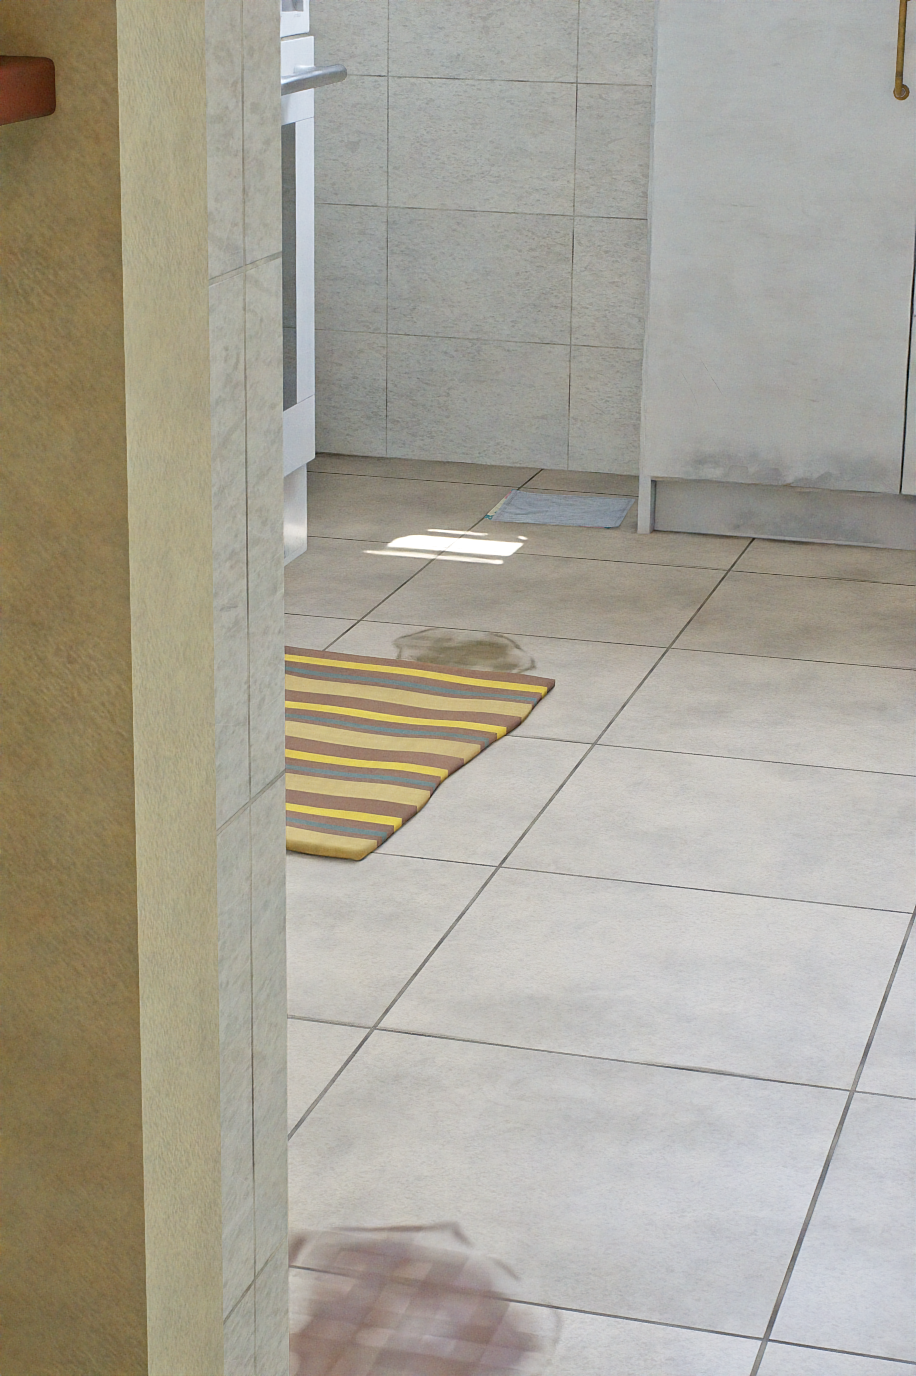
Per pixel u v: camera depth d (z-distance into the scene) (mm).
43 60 849
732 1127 2131
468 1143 2100
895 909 2574
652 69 3777
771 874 2658
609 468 4342
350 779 2892
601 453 4339
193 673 964
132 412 889
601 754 3002
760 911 2565
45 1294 989
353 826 2743
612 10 4141
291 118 3412
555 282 4282
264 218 991
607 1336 1830
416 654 3364
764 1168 2066
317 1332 1830
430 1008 2342
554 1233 1965
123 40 854
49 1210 978
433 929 2513
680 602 3610
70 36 853
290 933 2499
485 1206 2003
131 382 886
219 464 970
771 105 3724
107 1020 949
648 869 2667
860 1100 2180
